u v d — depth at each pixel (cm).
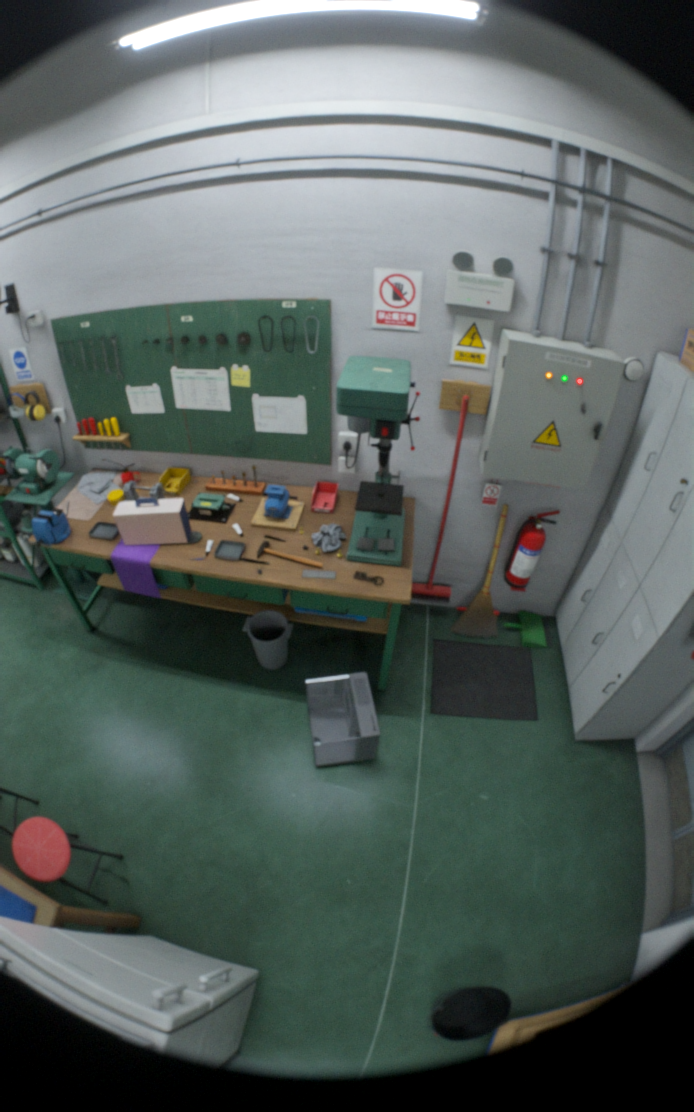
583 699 194.9
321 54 99.6
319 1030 91.4
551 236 131.3
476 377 180.4
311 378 192.4
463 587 262.3
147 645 251.6
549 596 254.5
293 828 173.2
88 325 189.4
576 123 98.3
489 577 235.3
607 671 176.3
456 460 199.5
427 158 122.3
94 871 133.4
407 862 159.0
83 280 176.6
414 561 255.8
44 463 222.1
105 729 206.6
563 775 183.8
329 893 148.7
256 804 181.9
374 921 137.4
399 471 197.6
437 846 163.9
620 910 117.4
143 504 192.5
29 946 42.4
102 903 131.3
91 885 138.9
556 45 71.2
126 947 84.9
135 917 127.2
